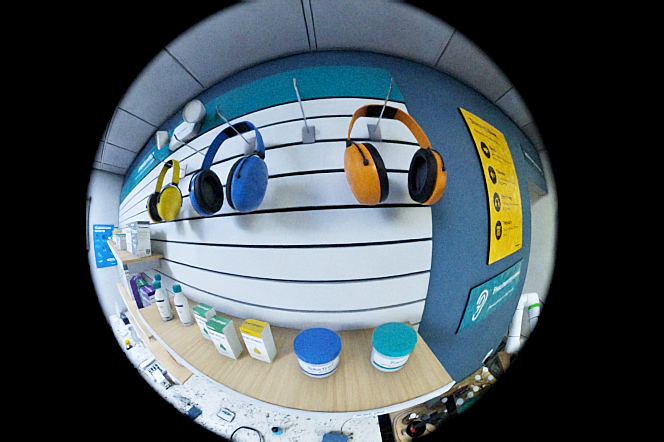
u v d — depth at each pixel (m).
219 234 0.293
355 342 0.218
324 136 0.274
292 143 0.283
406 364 0.130
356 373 0.138
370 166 0.158
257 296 0.282
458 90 0.252
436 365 0.100
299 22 0.147
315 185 0.274
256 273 0.283
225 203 0.292
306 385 0.118
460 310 0.256
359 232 0.266
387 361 0.129
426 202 0.180
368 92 0.263
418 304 0.251
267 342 0.171
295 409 0.071
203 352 0.132
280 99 0.282
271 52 0.281
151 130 0.366
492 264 0.244
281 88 0.284
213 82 0.341
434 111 0.272
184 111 0.212
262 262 0.282
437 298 0.268
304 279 0.273
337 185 0.271
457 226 0.267
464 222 0.264
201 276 0.299
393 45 0.220
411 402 0.054
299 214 0.276
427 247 0.252
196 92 0.341
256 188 0.199
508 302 0.209
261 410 0.244
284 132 0.282
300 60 0.313
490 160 0.237
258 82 0.293
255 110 0.289
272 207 0.281
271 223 0.281
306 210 0.287
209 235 0.296
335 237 0.270
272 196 0.281
